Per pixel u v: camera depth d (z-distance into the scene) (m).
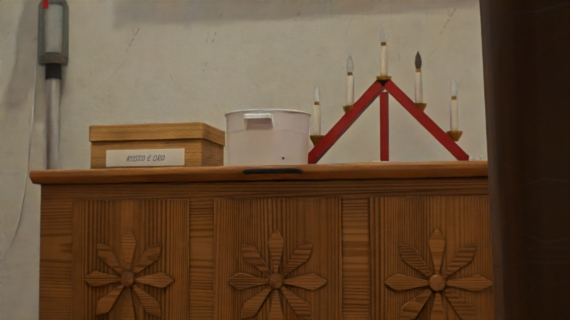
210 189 1.699
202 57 2.204
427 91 2.061
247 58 2.175
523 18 0.147
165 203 1.714
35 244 2.278
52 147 2.228
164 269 1.704
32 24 2.328
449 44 2.057
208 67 2.198
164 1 2.240
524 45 0.147
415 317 1.578
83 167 2.261
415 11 2.082
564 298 0.141
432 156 2.047
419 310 1.577
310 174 1.636
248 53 2.175
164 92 2.222
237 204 1.678
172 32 2.229
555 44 0.143
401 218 1.600
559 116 0.142
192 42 2.213
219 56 2.193
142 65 2.242
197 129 1.857
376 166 1.602
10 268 2.290
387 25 2.096
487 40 0.158
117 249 1.731
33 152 2.299
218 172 1.674
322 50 2.130
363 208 1.624
